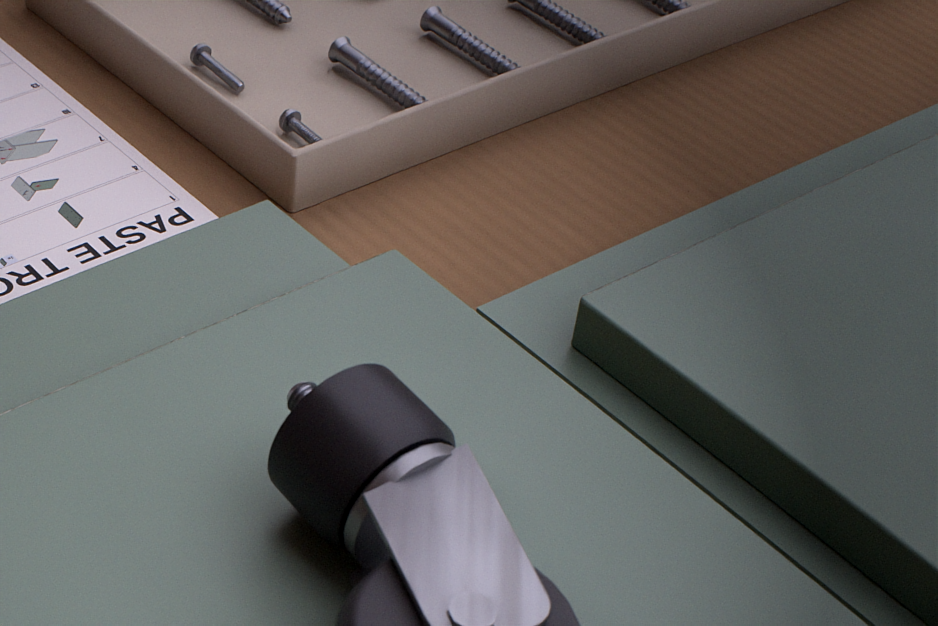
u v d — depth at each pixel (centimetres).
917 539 36.1
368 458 31.6
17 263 49.3
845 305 42.1
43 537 34.6
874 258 43.5
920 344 40.9
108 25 55.9
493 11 59.6
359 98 55.3
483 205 51.3
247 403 37.5
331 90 55.7
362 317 39.6
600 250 49.5
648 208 51.1
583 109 55.3
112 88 56.5
